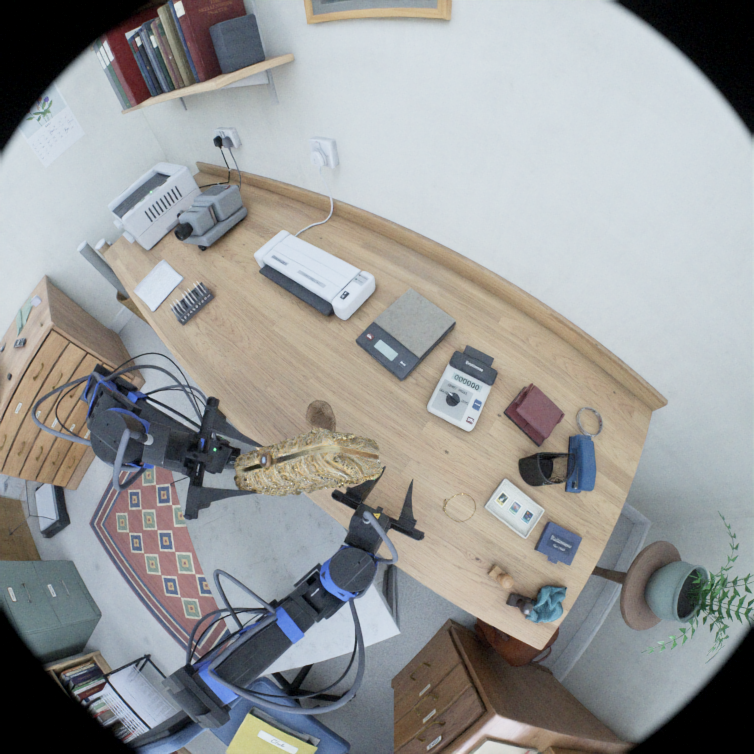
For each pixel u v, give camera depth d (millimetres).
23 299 885
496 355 675
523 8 168
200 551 585
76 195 902
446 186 577
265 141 759
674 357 465
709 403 441
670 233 310
